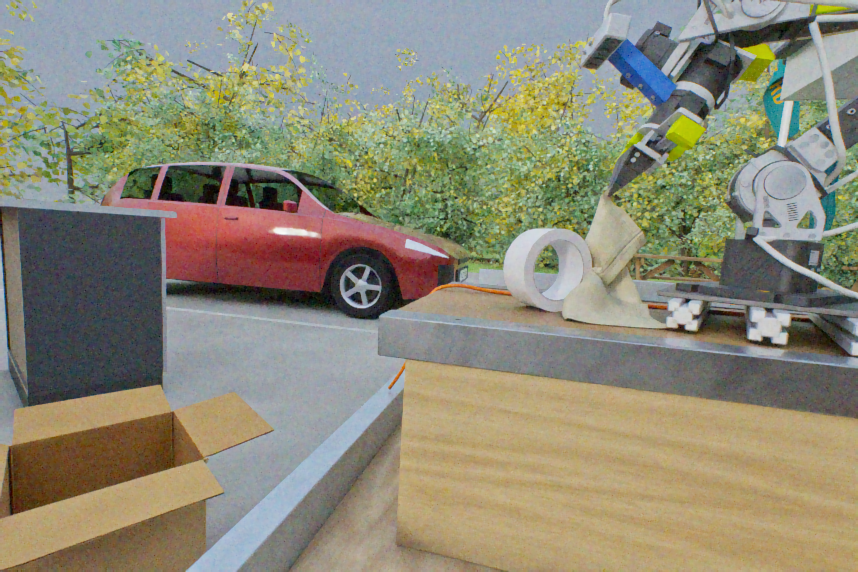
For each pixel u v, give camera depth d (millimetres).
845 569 358
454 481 433
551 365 394
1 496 752
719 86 500
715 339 425
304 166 15086
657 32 518
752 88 9902
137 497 753
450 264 3881
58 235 1624
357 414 638
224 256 4089
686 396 372
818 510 358
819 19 448
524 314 505
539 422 406
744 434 365
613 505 397
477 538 433
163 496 758
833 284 435
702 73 499
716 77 496
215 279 4163
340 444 545
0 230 2055
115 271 1770
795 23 472
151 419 1075
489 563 433
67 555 752
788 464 359
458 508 435
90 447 998
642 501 391
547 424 404
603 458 395
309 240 3897
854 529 353
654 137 509
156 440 1089
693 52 515
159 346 1926
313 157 13624
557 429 402
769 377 352
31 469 934
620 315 516
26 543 637
